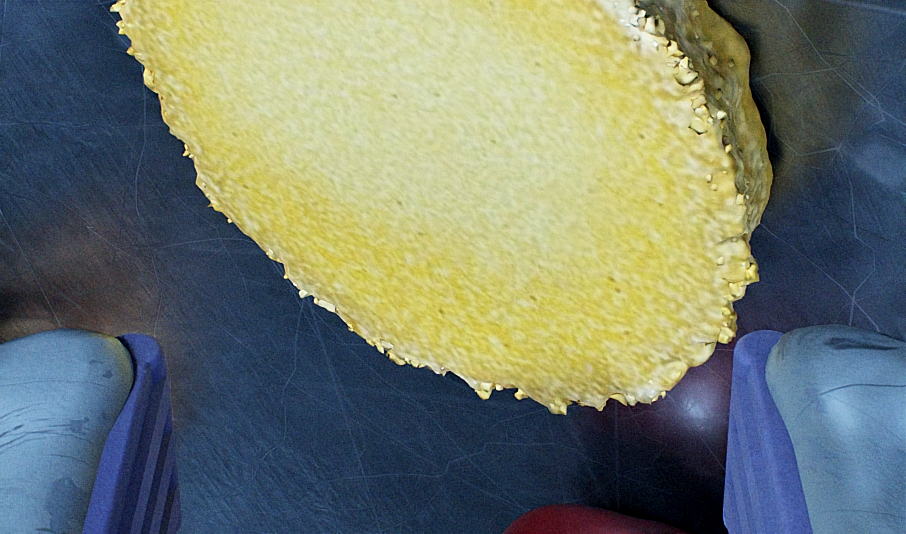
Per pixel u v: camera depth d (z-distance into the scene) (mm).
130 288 255
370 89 185
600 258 185
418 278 201
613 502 235
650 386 194
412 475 253
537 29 169
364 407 247
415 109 183
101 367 146
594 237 183
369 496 261
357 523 267
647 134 171
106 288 258
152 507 147
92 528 135
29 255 262
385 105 185
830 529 133
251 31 187
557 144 177
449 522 256
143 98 226
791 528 134
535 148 179
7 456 140
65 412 142
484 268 194
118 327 263
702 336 185
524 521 228
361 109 187
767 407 144
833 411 142
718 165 170
